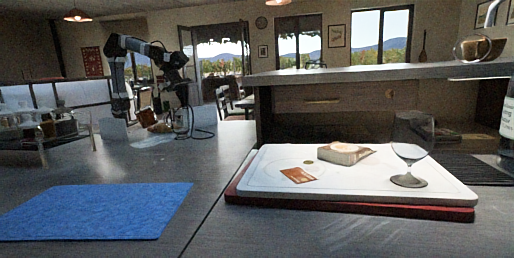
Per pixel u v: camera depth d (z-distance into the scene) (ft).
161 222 1.703
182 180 2.367
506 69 2.322
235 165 2.651
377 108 2.749
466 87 3.650
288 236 1.512
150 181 2.386
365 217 1.646
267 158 2.438
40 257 1.469
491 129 3.323
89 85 7.888
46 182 2.507
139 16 24.807
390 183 1.806
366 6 21.109
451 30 20.493
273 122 4.113
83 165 2.916
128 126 4.645
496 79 3.294
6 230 1.731
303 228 1.577
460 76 2.395
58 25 26.564
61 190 2.278
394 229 1.514
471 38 18.817
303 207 1.779
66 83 7.576
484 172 2.101
